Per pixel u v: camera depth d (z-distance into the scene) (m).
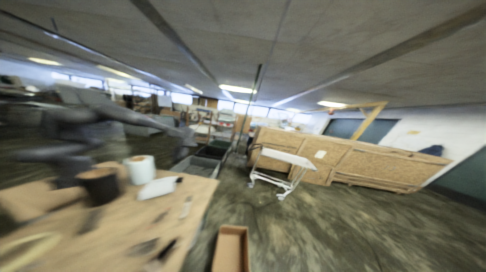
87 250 0.318
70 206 0.428
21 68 7.530
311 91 3.056
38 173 1.203
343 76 1.935
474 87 1.627
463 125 2.355
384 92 2.325
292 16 1.009
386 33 1.027
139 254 0.328
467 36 0.935
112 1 1.175
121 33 1.745
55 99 6.873
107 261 0.304
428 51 1.148
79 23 1.665
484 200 1.961
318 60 1.608
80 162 0.537
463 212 1.832
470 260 1.029
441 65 1.314
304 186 1.821
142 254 0.326
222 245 0.825
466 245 1.189
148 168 0.589
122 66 3.721
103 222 0.394
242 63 2.063
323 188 1.856
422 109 2.984
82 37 2.100
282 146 1.877
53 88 8.934
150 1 1.101
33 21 1.825
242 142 4.117
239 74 2.668
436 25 0.891
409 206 1.746
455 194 2.225
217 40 1.529
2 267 0.258
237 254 0.787
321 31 1.119
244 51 1.677
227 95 6.093
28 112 3.418
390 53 1.249
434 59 1.240
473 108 2.303
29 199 0.457
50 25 1.858
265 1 0.917
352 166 1.900
